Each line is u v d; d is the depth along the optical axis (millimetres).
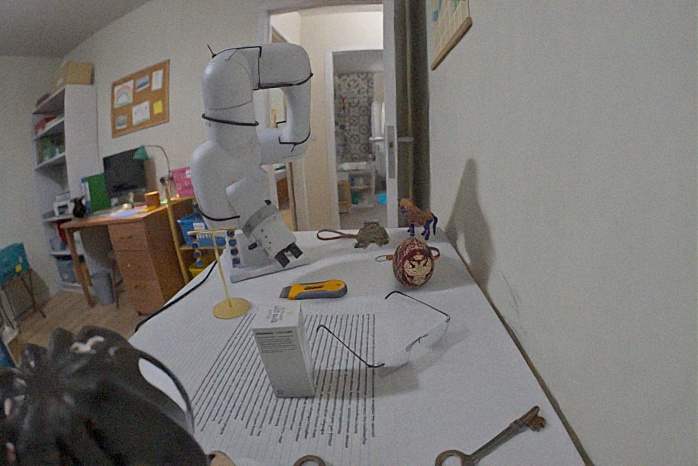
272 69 399
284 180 5430
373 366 297
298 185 3020
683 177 122
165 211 1528
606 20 157
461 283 528
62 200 1375
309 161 3058
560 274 282
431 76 941
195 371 288
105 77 1454
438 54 785
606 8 151
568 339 259
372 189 4465
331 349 358
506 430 218
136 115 1608
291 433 227
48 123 1145
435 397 278
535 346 330
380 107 5807
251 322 407
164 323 374
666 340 132
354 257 659
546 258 313
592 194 225
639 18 122
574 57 216
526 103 330
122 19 1302
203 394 255
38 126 1128
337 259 649
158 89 1575
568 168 260
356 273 580
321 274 576
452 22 595
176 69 1559
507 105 387
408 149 1875
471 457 198
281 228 488
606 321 202
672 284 134
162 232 1493
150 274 1399
